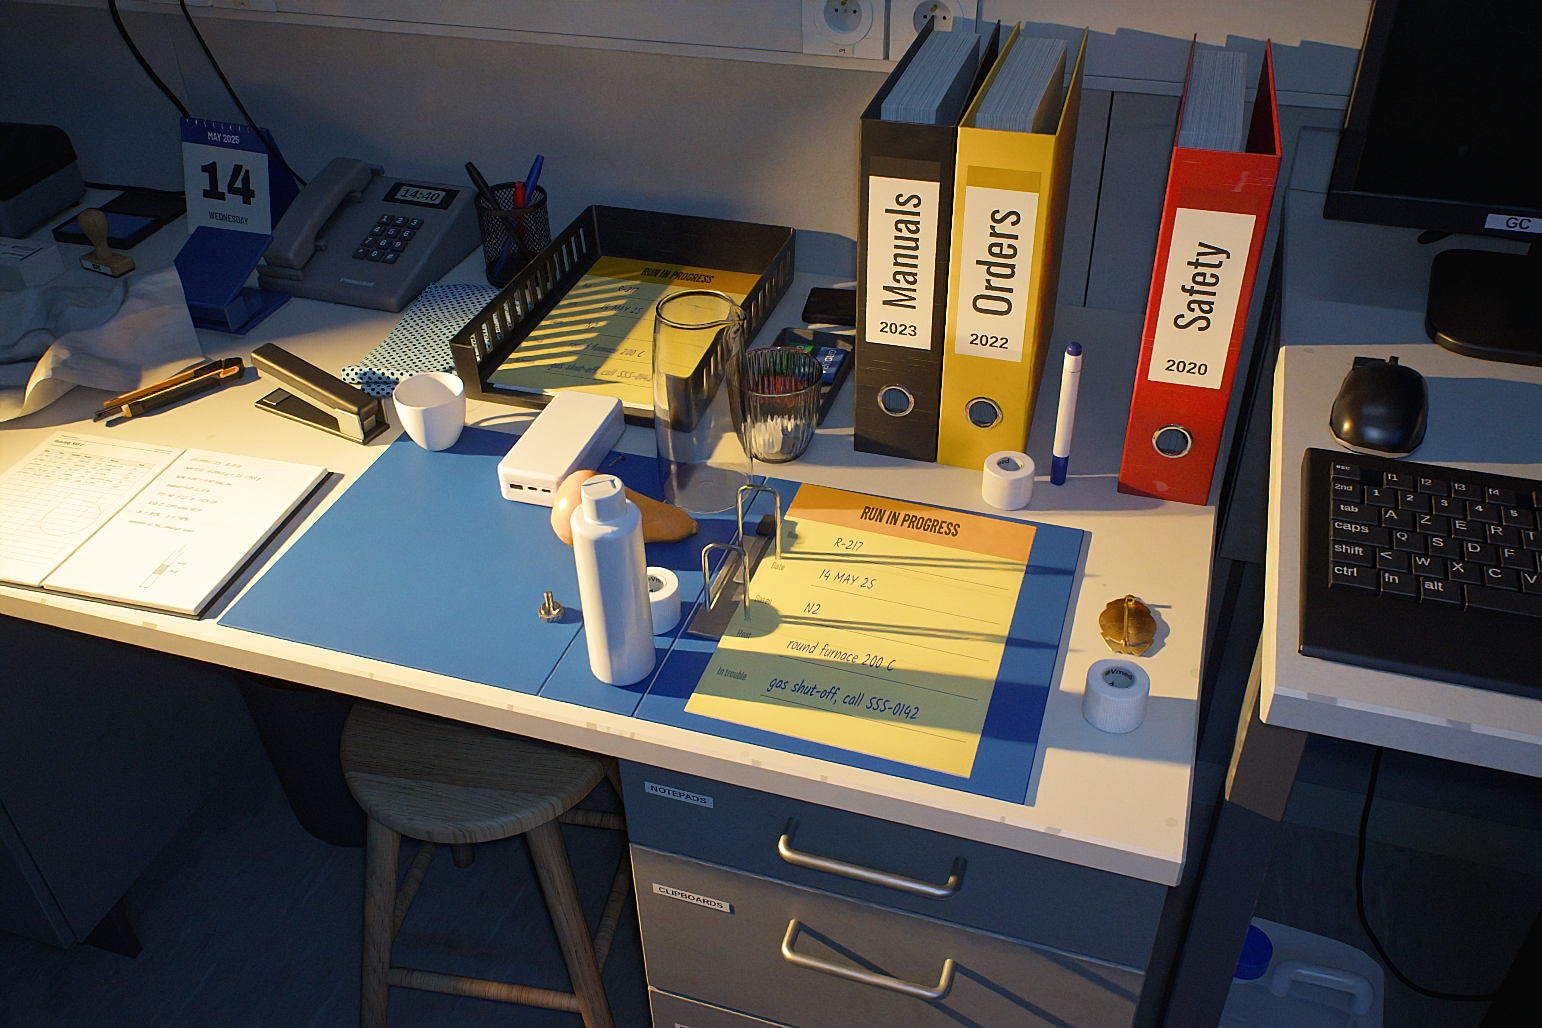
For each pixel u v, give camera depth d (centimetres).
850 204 148.3
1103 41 124.9
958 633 102.9
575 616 106.0
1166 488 116.3
